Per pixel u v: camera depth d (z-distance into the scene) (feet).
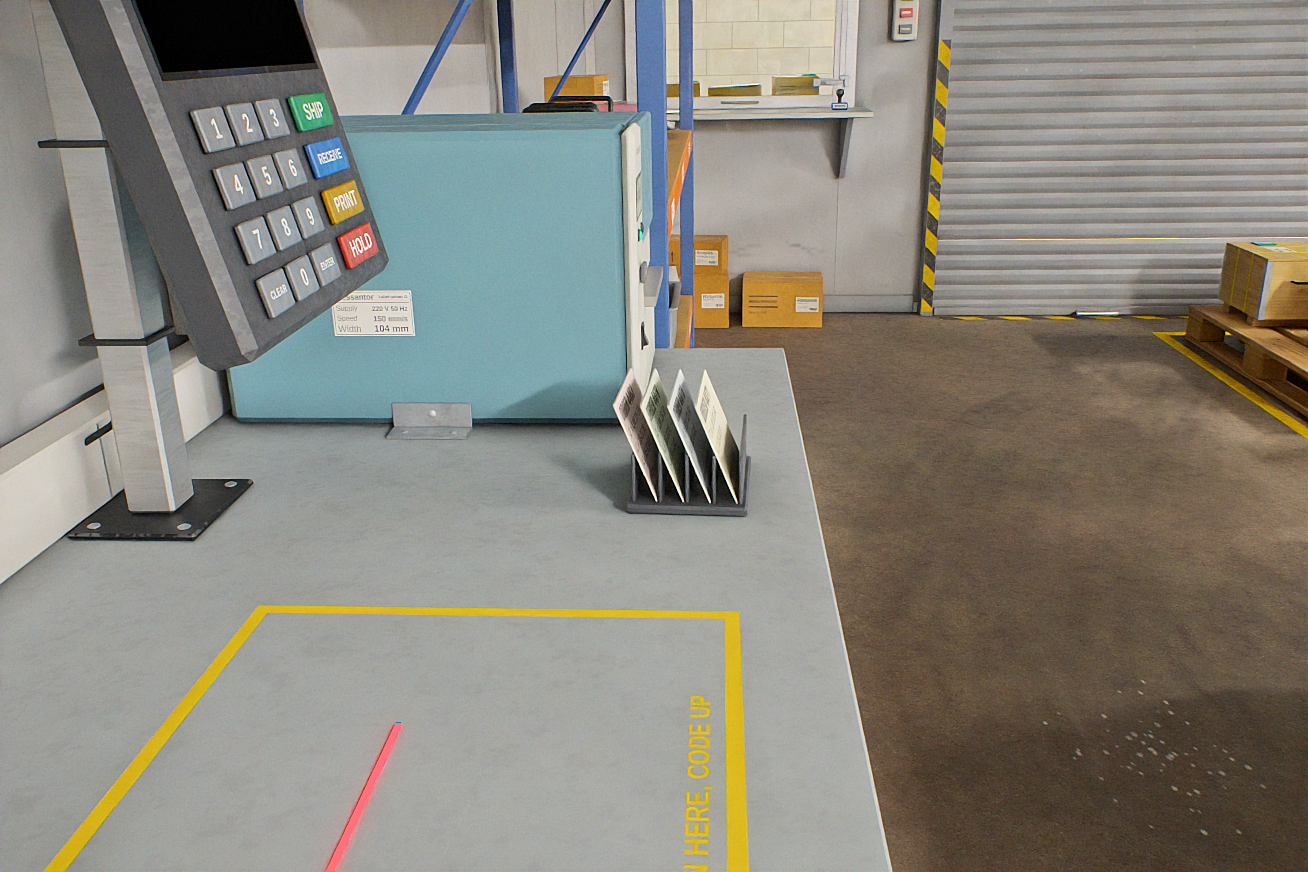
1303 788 6.219
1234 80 15.461
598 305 3.495
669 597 2.539
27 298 3.089
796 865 1.712
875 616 8.141
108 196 2.702
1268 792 6.192
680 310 9.452
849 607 8.276
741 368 4.280
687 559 2.723
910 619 8.090
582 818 1.824
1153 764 6.446
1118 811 6.064
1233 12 15.189
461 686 2.204
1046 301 16.625
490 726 2.074
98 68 2.149
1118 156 15.896
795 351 15.003
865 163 16.316
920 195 16.428
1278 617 8.023
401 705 2.145
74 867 1.737
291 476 3.293
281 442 3.576
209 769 1.966
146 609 2.530
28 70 3.089
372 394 3.644
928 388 13.337
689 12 9.191
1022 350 14.850
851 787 1.887
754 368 4.277
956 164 16.051
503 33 9.335
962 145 15.984
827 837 1.771
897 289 16.931
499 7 9.265
